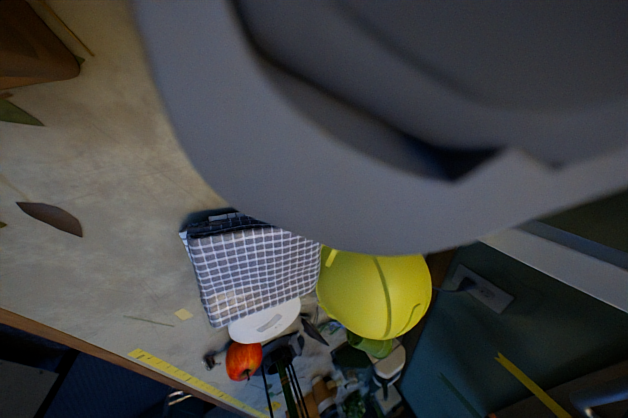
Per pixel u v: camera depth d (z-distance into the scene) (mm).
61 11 138
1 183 164
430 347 844
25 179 168
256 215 82
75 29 143
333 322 526
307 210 56
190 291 293
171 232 239
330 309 342
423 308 302
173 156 203
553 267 181
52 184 175
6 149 156
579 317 361
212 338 366
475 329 582
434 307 712
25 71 118
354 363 645
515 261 413
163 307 286
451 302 626
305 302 447
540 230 201
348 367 641
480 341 584
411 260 277
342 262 305
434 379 924
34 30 122
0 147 155
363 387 1201
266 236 225
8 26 104
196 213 241
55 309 226
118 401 1560
